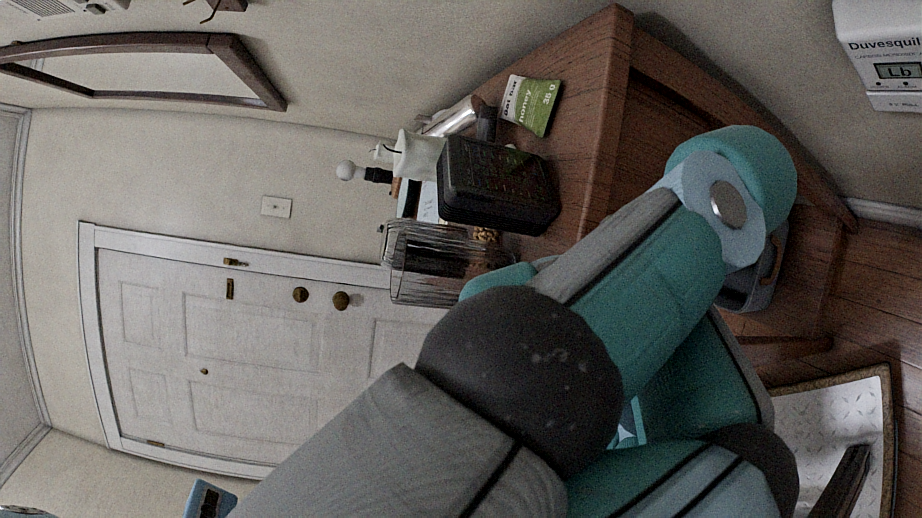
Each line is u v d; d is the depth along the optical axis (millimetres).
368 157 1309
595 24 243
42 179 821
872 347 453
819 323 499
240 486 1311
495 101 434
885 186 340
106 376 1065
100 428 1079
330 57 500
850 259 531
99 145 920
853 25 109
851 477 282
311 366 1397
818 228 497
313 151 1241
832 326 558
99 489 855
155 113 992
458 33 378
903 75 105
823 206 434
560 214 272
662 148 291
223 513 358
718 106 286
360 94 721
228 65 469
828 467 391
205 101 758
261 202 1214
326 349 1400
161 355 1167
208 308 1214
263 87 615
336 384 1440
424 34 392
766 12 177
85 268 966
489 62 454
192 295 1187
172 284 1145
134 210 1036
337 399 1453
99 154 928
